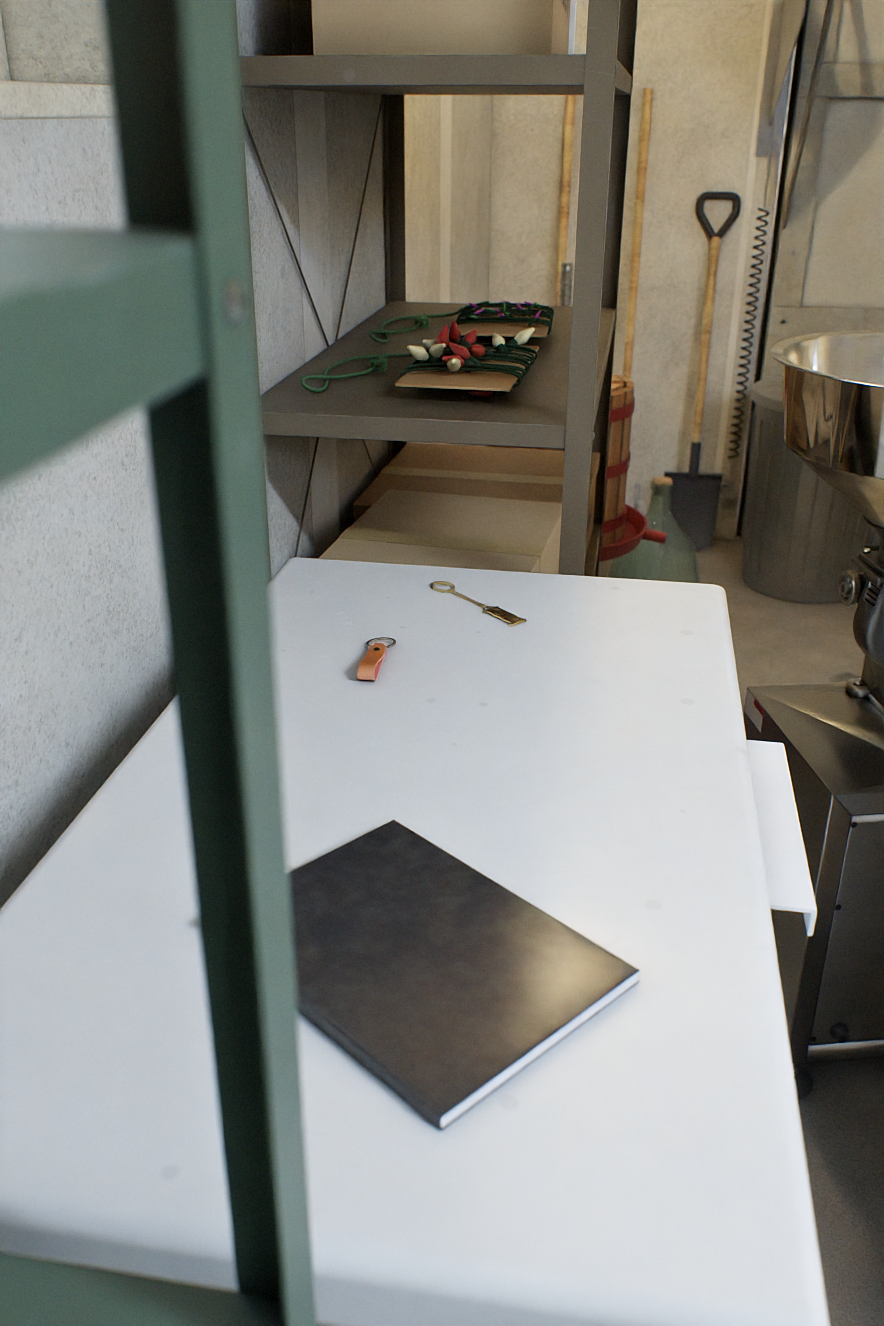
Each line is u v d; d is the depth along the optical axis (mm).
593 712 1035
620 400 2568
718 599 1276
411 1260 544
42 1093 633
